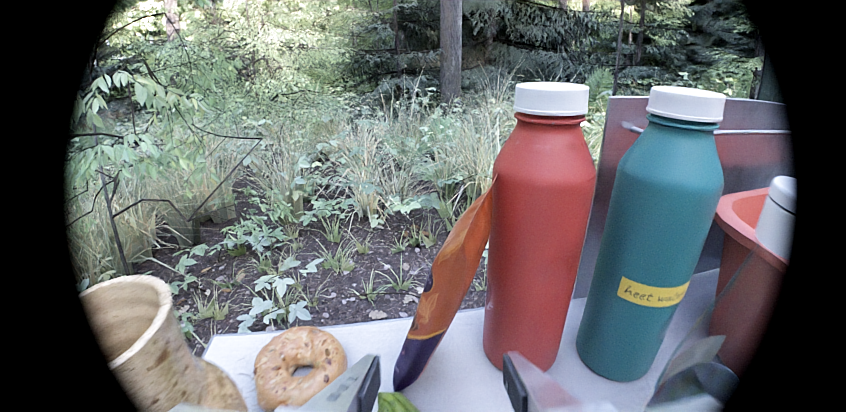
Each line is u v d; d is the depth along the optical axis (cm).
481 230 19.0
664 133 19.2
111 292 13.8
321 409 8.7
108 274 129.7
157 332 11.4
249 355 29.7
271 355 26.7
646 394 24.3
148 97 83.9
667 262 20.3
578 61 527.9
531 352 25.5
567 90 18.3
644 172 19.9
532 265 22.1
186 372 13.3
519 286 23.2
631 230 21.3
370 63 440.1
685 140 18.4
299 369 28.4
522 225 21.3
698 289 35.4
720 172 18.5
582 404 8.5
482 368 28.3
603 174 29.1
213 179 140.3
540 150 19.8
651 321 22.4
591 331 26.5
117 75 80.9
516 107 20.6
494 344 27.3
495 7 528.8
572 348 29.7
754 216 27.2
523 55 560.4
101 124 83.8
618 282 23.0
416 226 209.8
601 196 30.1
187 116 121.3
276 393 23.5
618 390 25.1
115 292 13.9
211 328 122.4
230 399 15.4
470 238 17.3
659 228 19.8
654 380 25.5
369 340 31.7
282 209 135.3
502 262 23.6
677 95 17.8
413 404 23.4
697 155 18.1
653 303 21.7
